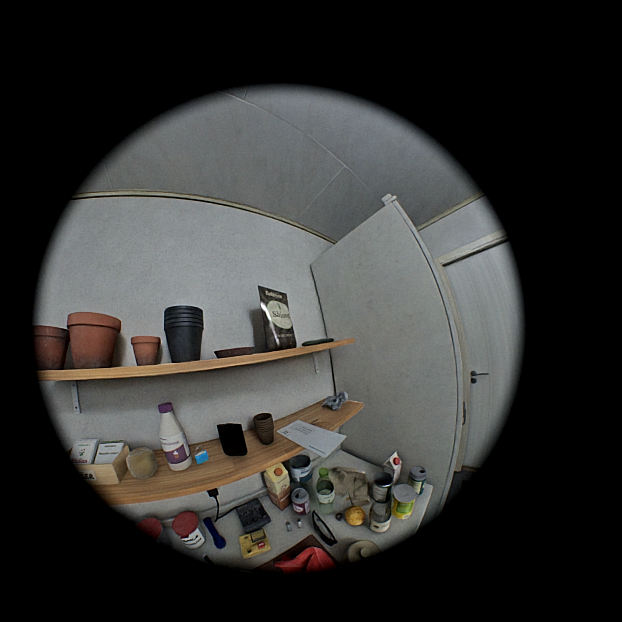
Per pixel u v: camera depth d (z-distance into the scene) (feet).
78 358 0.516
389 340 1.549
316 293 2.707
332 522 0.775
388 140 0.925
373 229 1.532
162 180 1.297
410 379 1.290
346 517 0.764
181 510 0.806
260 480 1.401
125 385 0.995
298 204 2.451
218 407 1.456
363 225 1.647
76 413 0.585
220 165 1.405
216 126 0.816
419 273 1.148
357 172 1.639
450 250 2.179
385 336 1.597
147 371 0.702
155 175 1.166
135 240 1.257
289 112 0.758
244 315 1.881
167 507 0.747
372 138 0.971
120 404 0.913
